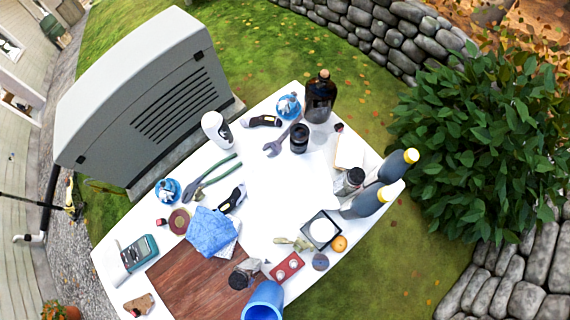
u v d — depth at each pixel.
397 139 1.379
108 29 2.622
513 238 0.503
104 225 1.241
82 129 0.669
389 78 1.691
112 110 0.767
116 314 0.960
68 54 2.634
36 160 1.479
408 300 1.024
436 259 1.110
